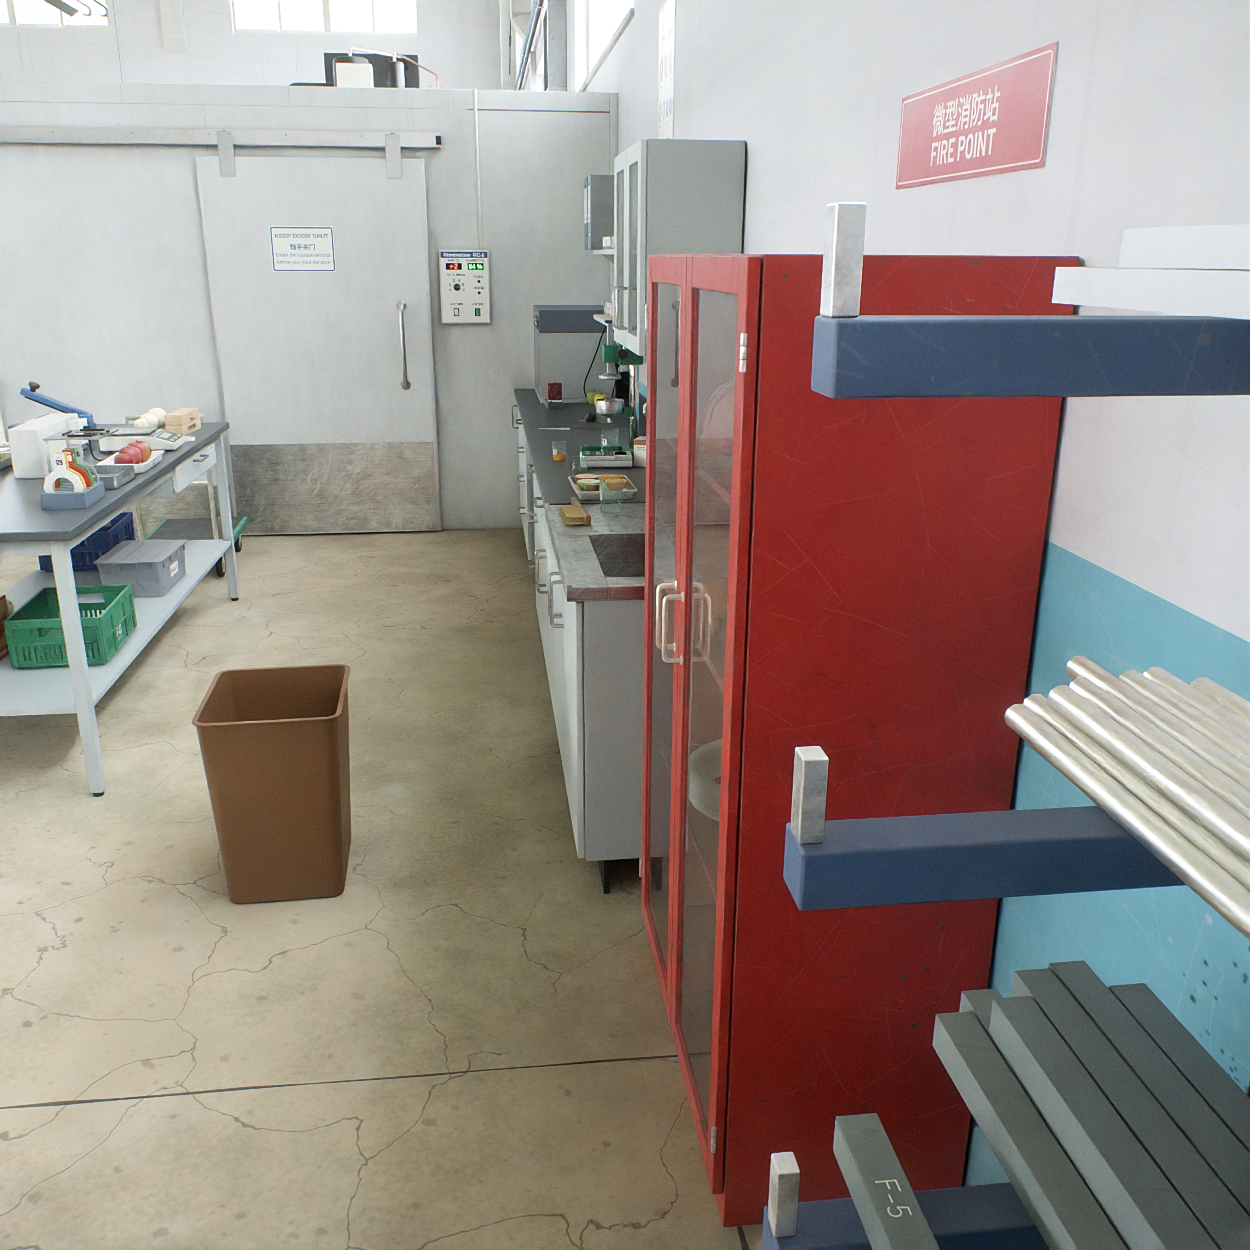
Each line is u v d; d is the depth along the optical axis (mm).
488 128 6215
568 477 3835
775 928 1771
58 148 5989
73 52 20990
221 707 3021
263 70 21469
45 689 3531
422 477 6697
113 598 4048
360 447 6598
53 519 3330
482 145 6238
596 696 2797
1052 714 1029
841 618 1618
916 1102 1918
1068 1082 1033
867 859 841
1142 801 881
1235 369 754
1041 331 730
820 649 1629
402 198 6202
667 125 4684
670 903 2288
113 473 3944
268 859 2880
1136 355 743
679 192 3344
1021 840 854
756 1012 1818
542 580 4351
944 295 1489
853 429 1532
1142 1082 1038
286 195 6126
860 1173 983
